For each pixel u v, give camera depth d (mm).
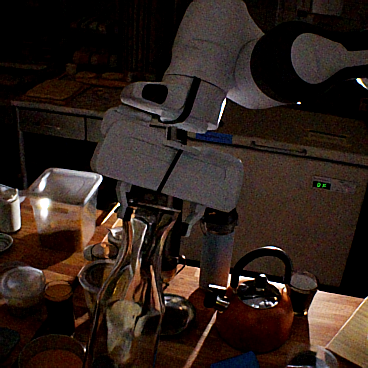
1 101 2683
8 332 1099
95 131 2615
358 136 2528
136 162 599
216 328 1191
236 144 2471
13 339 1081
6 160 3458
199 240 2777
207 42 596
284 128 2560
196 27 601
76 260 1379
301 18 4319
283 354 1120
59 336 1076
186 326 1164
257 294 1125
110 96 2781
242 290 1147
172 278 1309
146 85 581
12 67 3103
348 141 2452
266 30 4345
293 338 1169
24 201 1658
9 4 4842
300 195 2486
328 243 2564
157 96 588
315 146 2361
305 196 2480
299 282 1232
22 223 1533
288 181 2470
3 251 1374
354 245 3148
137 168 600
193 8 614
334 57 565
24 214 1582
